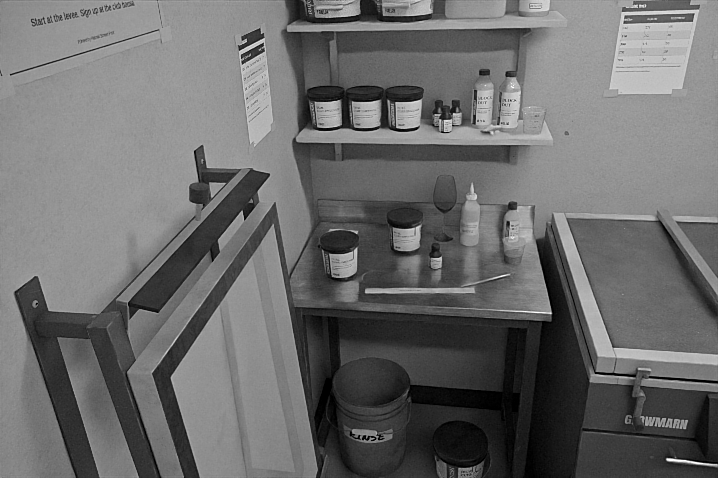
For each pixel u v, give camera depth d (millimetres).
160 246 1126
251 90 1578
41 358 805
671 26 1870
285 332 1355
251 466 1135
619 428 1468
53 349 828
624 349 1413
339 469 2371
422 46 2008
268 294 1249
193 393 910
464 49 1992
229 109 1438
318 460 1607
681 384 1386
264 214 1244
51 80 812
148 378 799
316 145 2221
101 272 942
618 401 1433
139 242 1051
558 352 1833
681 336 1479
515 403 2603
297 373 1439
